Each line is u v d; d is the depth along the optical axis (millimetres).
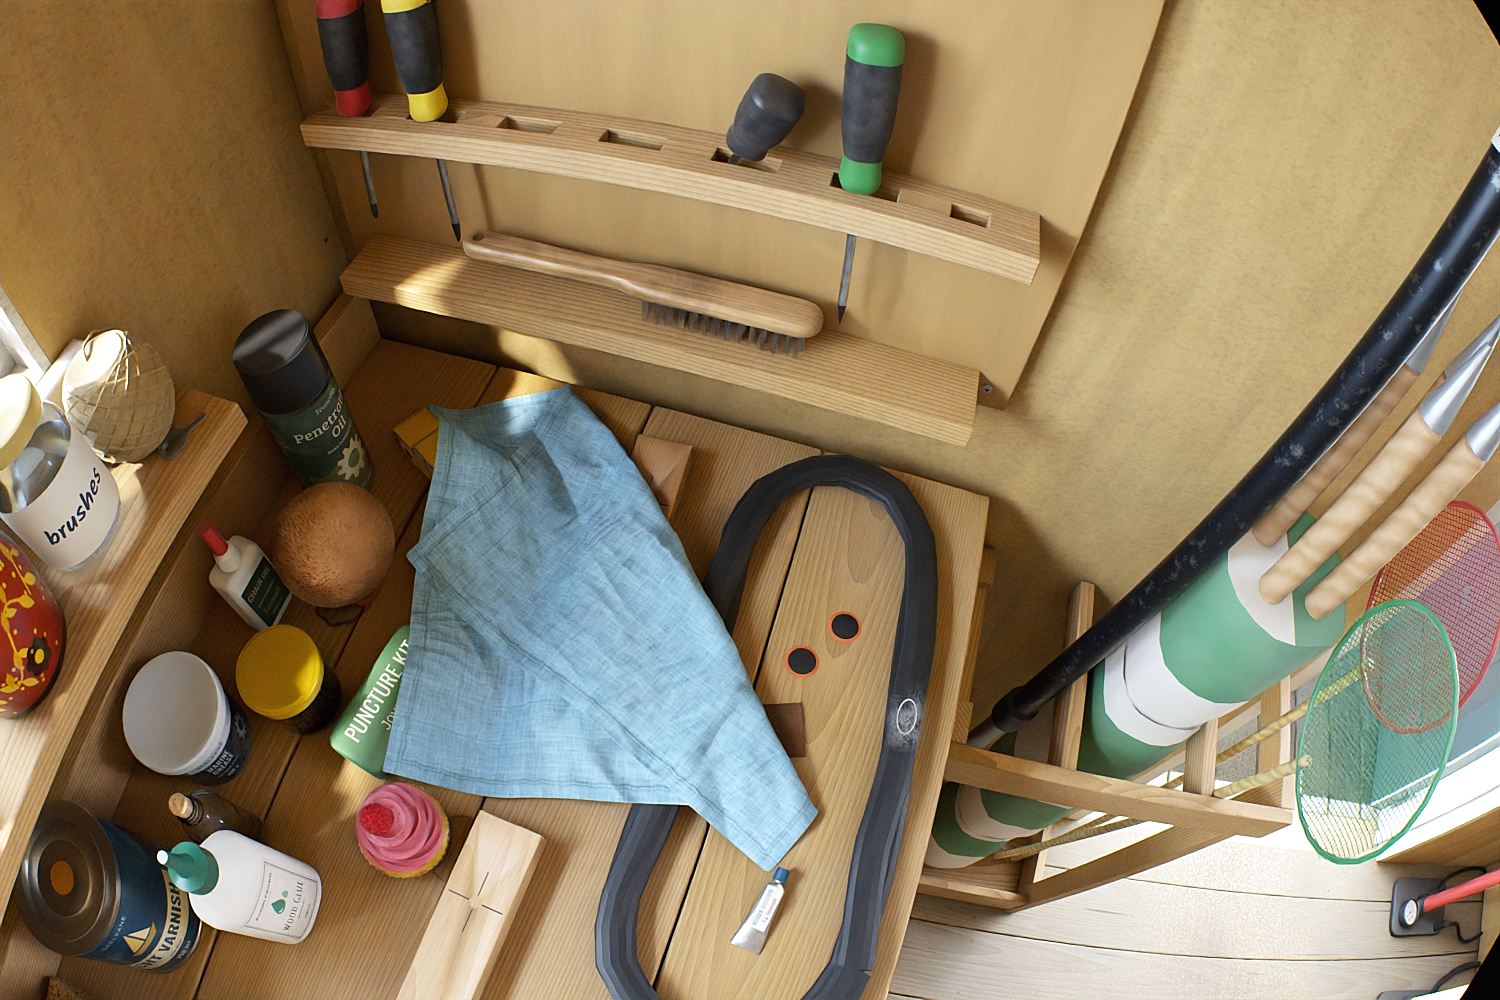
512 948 467
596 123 483
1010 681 972
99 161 382
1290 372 474
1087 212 434
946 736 557
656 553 595
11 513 322
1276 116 341
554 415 684
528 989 452
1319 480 431
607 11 426
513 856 482
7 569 305
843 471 661
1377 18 257
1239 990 1114
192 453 434
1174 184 409
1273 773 529
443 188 544
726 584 603
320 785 520
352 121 495
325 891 477
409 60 444
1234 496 446
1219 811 604
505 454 651
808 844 514
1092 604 738
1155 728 627
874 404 551
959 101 408
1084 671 653
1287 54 308
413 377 730
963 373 567
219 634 580
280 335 521
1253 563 491
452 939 447
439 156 494
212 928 449
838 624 603
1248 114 350
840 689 577
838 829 520
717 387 705
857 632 601
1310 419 370
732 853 510
